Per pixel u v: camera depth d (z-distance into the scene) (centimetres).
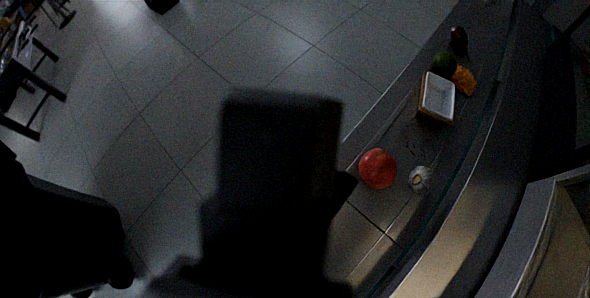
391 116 50.3
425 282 34.5
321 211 8.6
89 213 97.7
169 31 177.7
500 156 40.8
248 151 7.4
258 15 175.4
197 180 134.3
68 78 175.6
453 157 47.0
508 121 43.4
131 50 175.1
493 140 42.1
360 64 155.1
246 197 7.7
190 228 125.4
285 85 151.6
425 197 44.7
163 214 128.3
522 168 39.5
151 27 182.9
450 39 58.0
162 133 145.2
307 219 7.6
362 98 146.5
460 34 52.5
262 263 8.0
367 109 144.0
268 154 7.4
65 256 66.4
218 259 8.2
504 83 47.5
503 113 44.1
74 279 66.4
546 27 57.9
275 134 7.2
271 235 7.7
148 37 178.3
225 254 8.1
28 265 42.4
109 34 189.4
